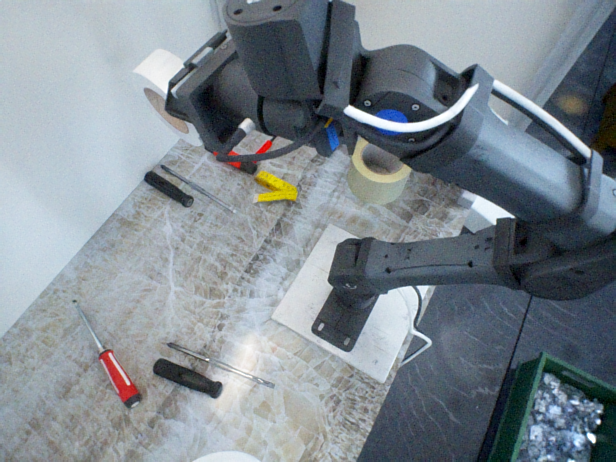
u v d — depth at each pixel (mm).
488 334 1560
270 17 250
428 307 1610
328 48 279
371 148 788
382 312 688
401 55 292
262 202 799
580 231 335
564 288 395
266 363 661
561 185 317
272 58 270
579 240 344
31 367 657
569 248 359
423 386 1475
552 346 1539
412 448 1384
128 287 720
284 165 840
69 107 592
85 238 752
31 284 685
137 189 814
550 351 1530
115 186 760
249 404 632
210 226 775
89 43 572
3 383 646
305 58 265
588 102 2108
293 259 744
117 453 601
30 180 590
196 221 780
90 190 707
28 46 499
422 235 766
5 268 622
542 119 323
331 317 674
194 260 743
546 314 1595
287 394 639
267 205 796
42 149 584
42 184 612
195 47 778
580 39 488
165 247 755
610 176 359
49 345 674
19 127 538
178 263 741
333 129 346
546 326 1574
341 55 281
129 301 708
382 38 662
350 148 328
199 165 840
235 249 753
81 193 692
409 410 1439
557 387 1401
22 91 518
